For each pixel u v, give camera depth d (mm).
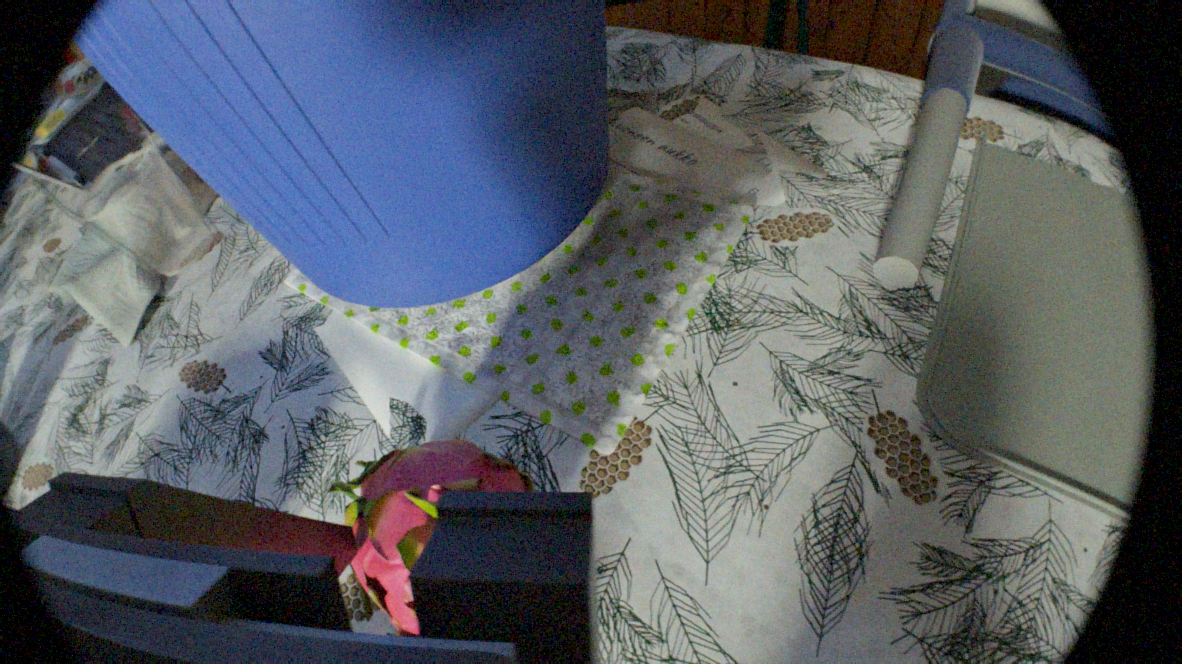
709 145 358
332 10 155
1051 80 321
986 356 238
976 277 263
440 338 303
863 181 316
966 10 349
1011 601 182
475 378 283
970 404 228
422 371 298
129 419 324
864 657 185
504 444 264
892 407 236
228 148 198
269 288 364
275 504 269
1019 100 356
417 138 206
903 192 277
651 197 335
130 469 300
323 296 342
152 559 64
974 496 208
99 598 57
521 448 261
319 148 197
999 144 312
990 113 326
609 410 259
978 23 336
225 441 298
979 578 190
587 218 335
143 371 345
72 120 676
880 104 350
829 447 233
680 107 390
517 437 265
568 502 79
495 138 225
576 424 257
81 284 388
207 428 305
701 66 412
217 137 193
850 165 326
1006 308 249
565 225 302
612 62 439
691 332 280
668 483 238
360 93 182
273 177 212
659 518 231
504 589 66
